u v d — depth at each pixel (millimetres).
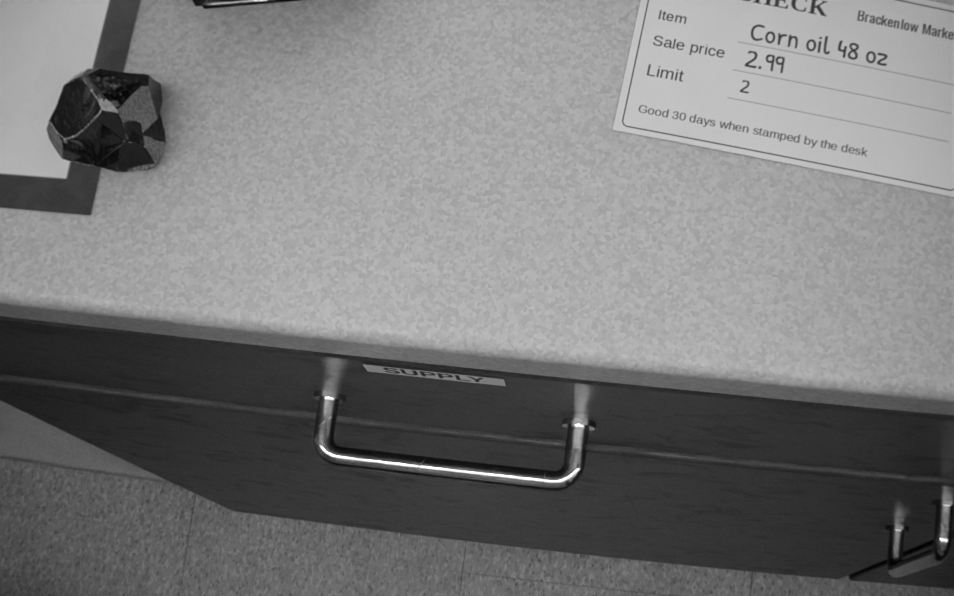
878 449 616
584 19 545
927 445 594
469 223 525
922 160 514
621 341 506
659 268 513
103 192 544
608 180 524
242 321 524
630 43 540
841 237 509
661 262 513
